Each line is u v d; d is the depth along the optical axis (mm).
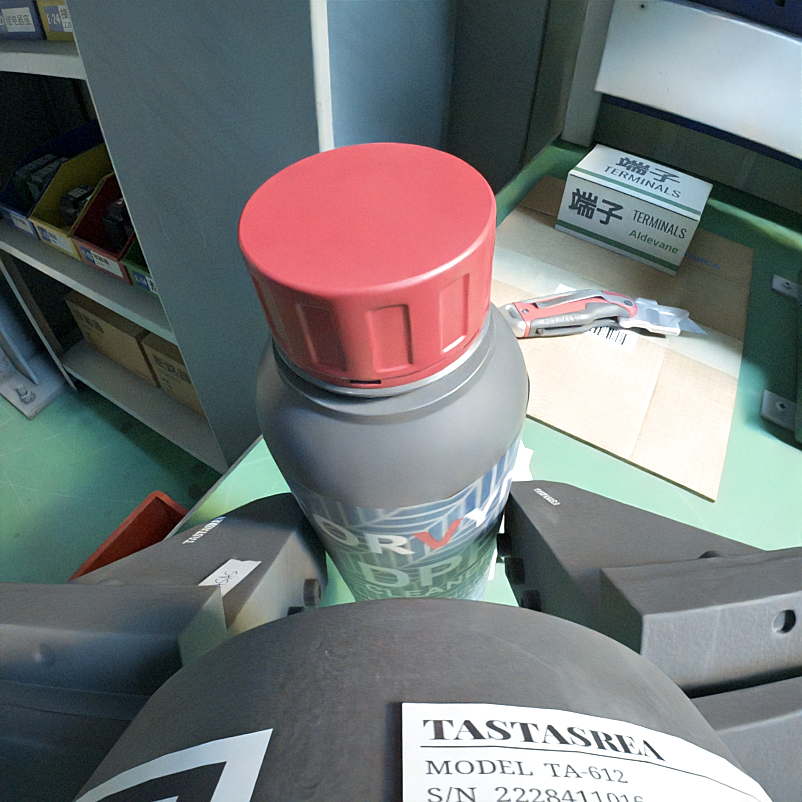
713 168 615
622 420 337
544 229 485
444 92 682
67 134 1041
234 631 65
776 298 442
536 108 689
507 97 648
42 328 1246
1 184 1157
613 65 495
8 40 578
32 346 1443
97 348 1325
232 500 297
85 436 1306
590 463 320
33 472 1226
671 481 309
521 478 279
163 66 340
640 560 77
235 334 545
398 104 600
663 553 79
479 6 582
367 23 481
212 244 458
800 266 481
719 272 455
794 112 427
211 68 321
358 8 459
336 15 439
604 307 380
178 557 89
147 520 764
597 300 385
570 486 123
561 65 631
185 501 1197
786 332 410
